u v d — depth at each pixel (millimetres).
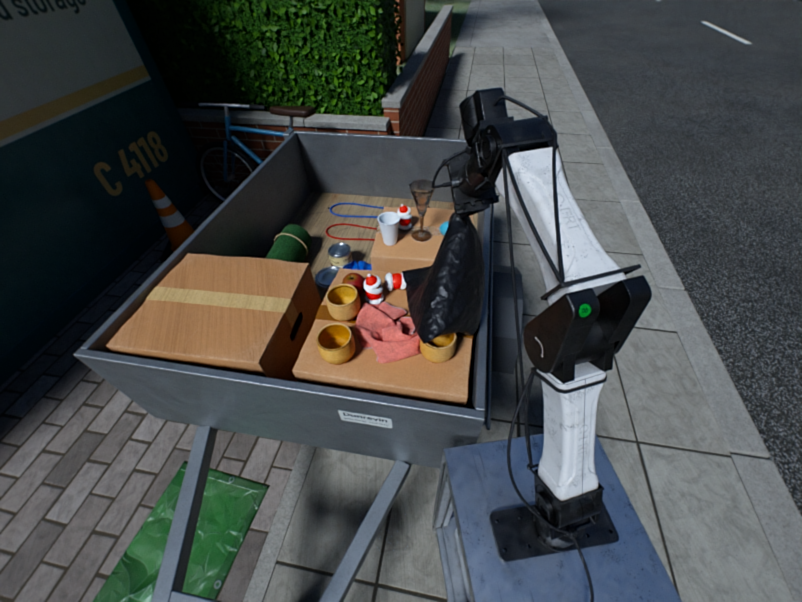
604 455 656
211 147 2265
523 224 416
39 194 1655
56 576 1113
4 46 1474
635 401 1474
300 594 1070
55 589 1091
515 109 3816
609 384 1530
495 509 599
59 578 1110
